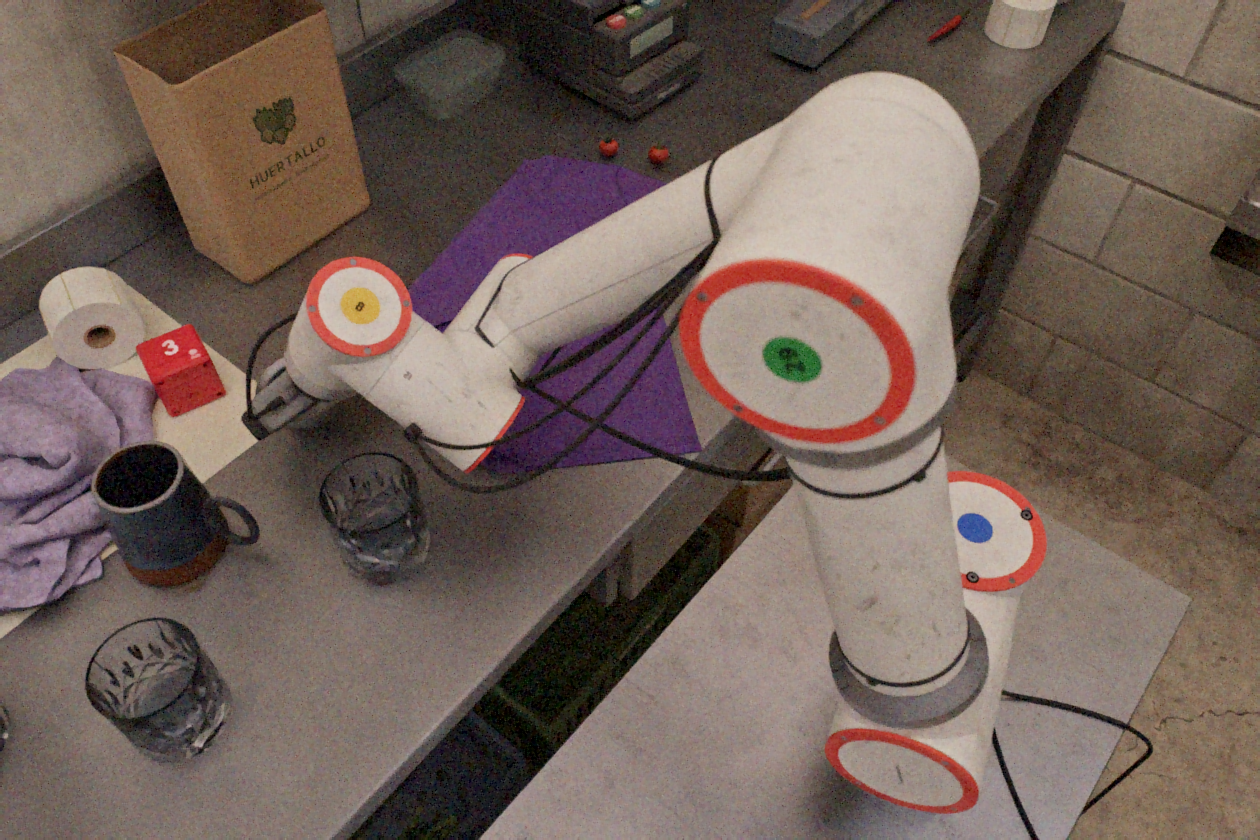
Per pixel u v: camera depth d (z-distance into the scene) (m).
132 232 1.164
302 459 0.986
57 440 0.881
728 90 1.398
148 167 1.146
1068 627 1.001
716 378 0.511
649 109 1.367
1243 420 1.917
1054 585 1.031
